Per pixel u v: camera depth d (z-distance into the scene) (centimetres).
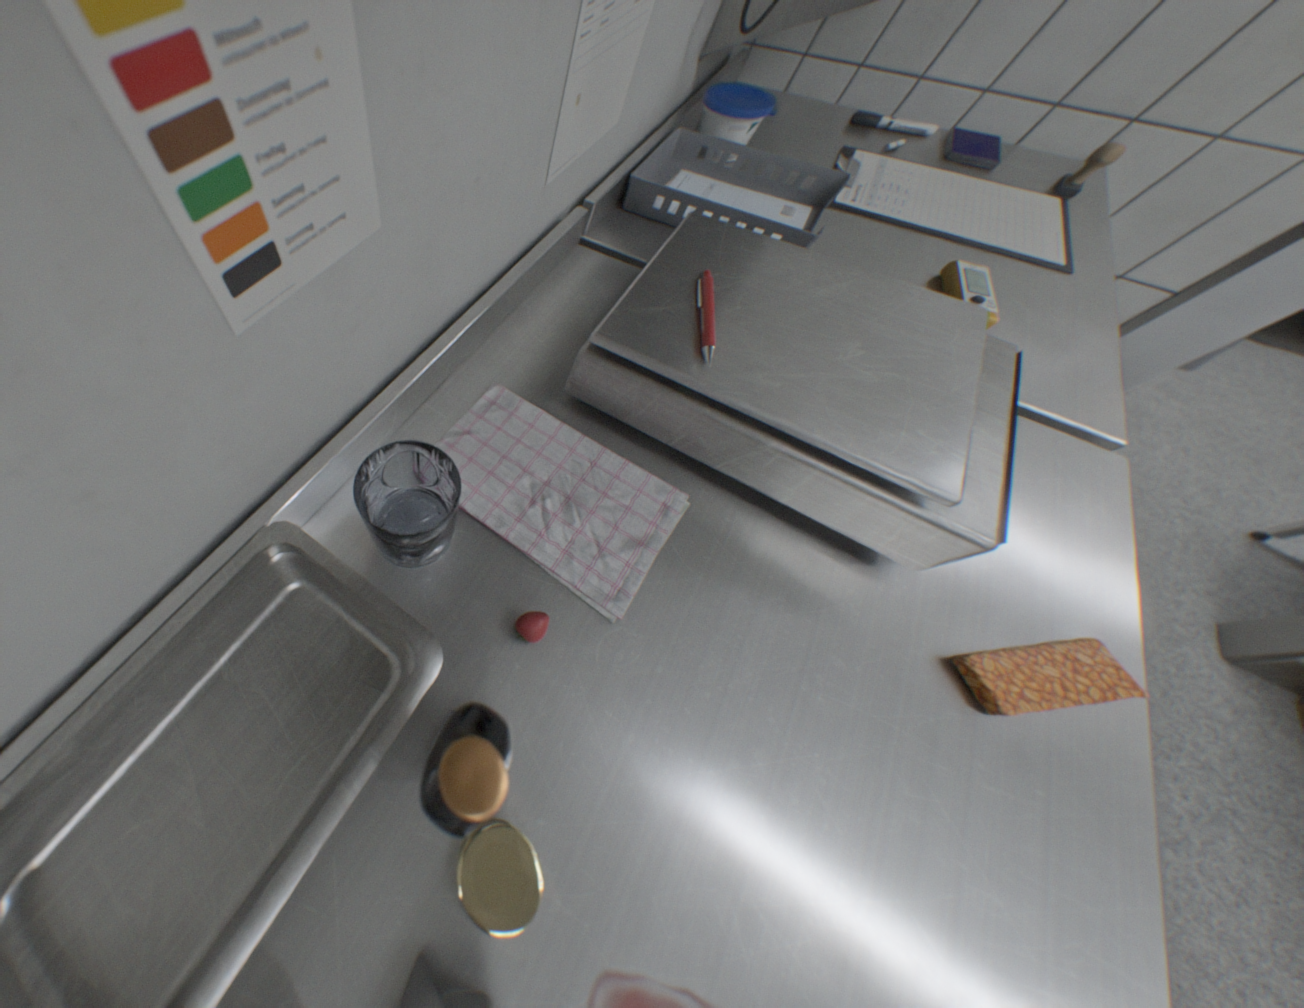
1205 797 99.0
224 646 34.0
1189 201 72.0
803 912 26.8
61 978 25.5
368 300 36.3
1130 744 31.1
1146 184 73.3
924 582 37.2
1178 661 113.5
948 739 31.4
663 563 38.3
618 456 43.4
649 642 34.9
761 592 36.9
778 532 39.7
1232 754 103.1
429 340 49.0
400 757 31.1
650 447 44.6
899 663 34.0
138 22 16.3
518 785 30.2
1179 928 88.1
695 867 27.9
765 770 30.5
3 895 27.0
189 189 20.7
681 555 38.6
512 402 46.8
